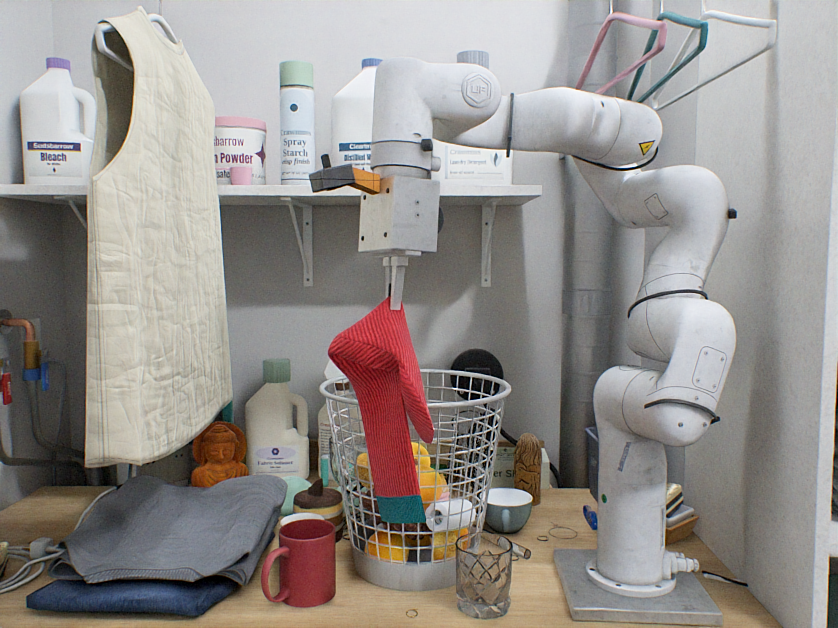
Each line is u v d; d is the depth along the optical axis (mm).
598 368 1524
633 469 1006
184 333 1042
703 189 979
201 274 1119
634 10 1556
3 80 1403
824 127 872
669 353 963
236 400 1646
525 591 1059
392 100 855
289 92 1366
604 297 1514
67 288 1631
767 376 1014
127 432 856
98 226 830
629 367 1033
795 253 938
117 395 846
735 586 1081
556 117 941
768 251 1012
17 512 1385
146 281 919
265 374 1546
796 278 935
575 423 1539
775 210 992
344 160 1381
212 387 1185
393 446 901
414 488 877
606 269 1515
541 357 1624
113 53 872
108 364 839
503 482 1517
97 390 840
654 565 1020
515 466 1420
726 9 1163
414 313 1621
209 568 1020
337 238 1610
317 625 963
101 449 844
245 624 967
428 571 1052
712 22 1220
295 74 1363
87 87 1592
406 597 1040
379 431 925
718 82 1192
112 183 843
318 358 1634
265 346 1634
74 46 1585
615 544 1025
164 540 1107
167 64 988
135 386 868
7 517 1359
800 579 928
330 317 1625
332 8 1567
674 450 1397
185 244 1050
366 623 968
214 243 1191
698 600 997
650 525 1012
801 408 922
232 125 1376
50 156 1406
